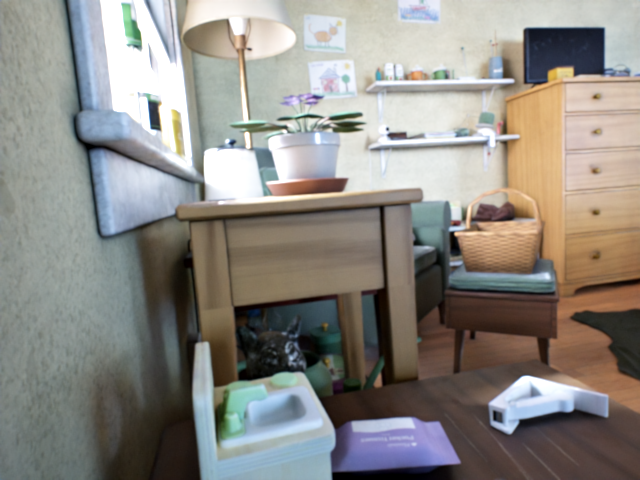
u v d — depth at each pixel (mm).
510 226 1677
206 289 464
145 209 556
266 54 1559
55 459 271
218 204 447
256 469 210
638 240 2434
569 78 2213
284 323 1670
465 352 1694
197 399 200
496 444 348
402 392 447
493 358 1619
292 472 216
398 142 2345
